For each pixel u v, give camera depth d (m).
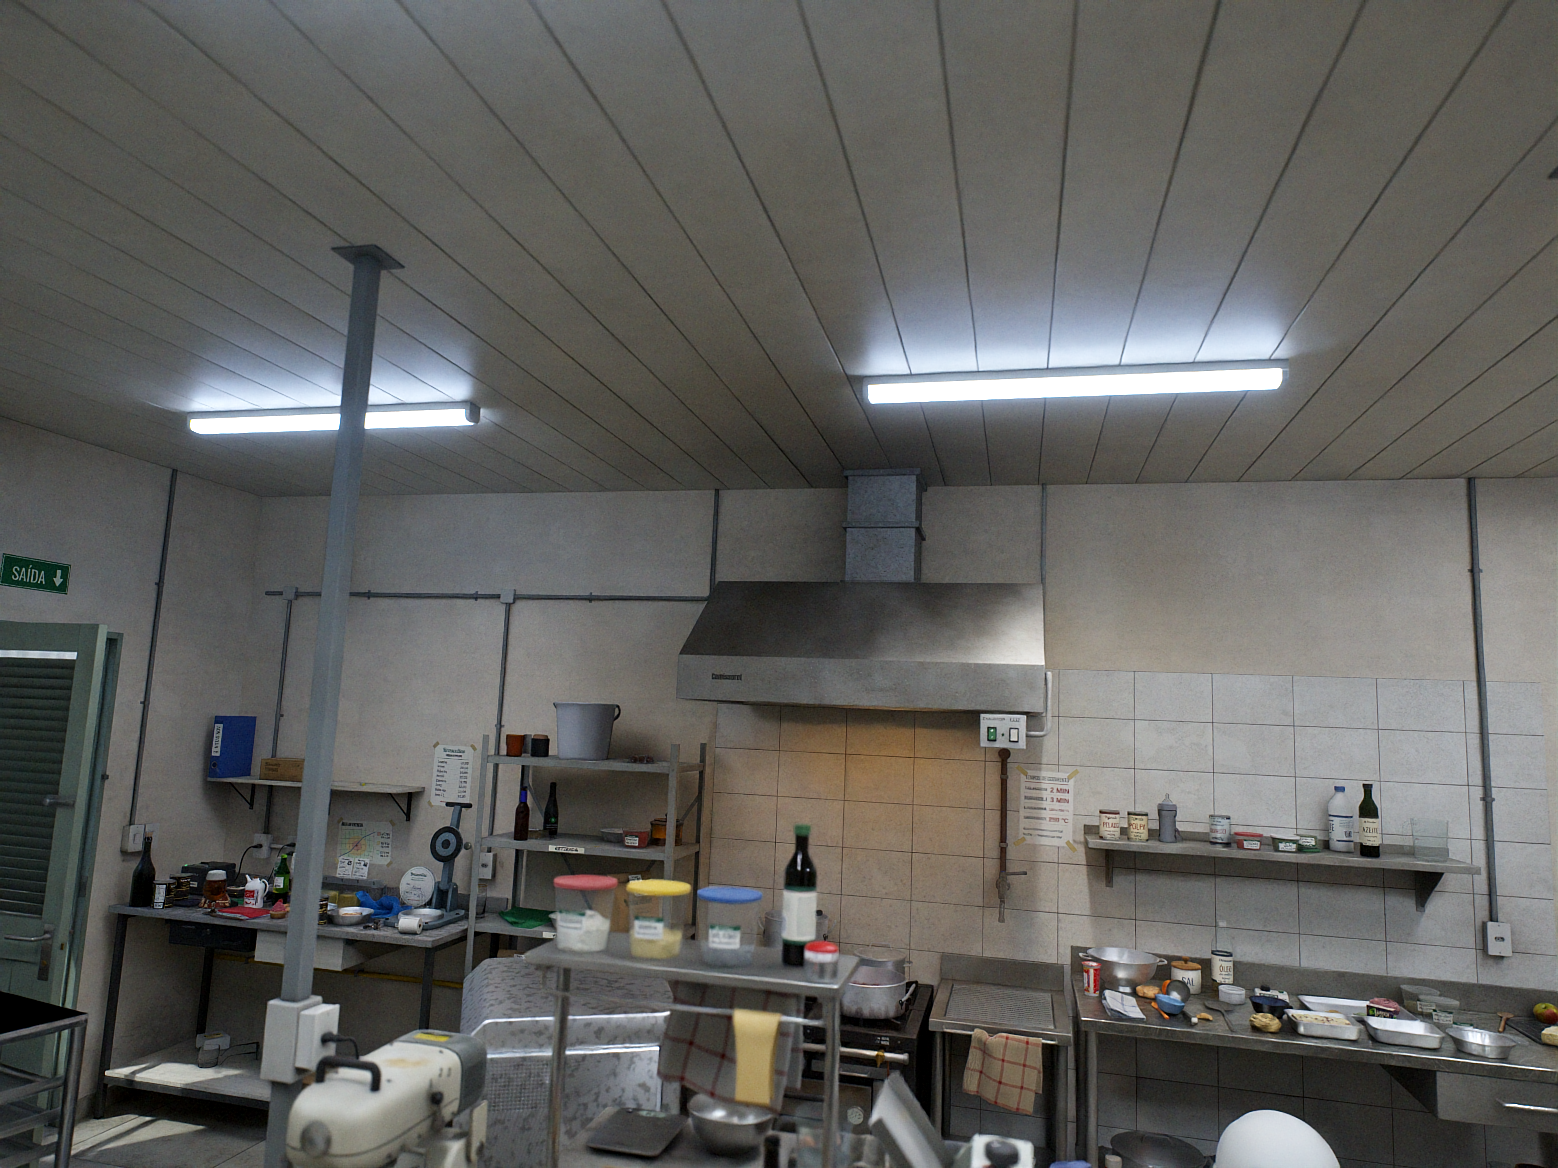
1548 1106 3.056
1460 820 3.811
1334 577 4.038
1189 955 3.972
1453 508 3.968
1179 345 2.746
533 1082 2.812
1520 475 3.896
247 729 5.071
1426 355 2.752
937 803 4.286
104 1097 4.359
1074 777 4.165
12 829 3.463
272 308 2.758
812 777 4.431
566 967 1.924
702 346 2.904
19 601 4.061
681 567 4.724
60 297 2.744
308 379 3.357
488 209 2.157
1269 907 3.927
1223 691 4.073
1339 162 1.847
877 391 3.084
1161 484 4.249
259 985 4.963
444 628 4.984
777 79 1.677
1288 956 3.888
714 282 2.473
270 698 5.174
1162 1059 3.946
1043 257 2.268
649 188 2.043
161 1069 4.406
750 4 1.503
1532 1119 3.061
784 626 3.785
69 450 4.268
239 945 4.277
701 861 4.509
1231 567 4.137
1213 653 4.109
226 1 1.545
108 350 3.156
